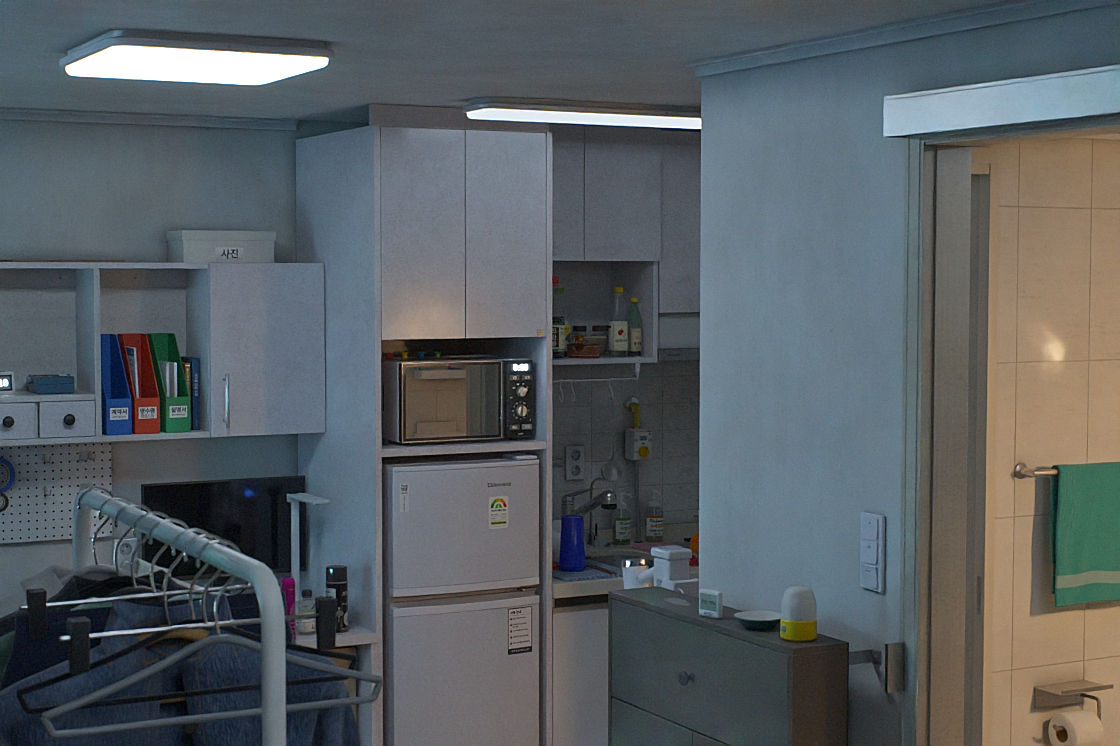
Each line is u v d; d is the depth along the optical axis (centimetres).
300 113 573.6
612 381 627.8
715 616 395.5
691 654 398.5
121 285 571.2
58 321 564.3
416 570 551.5
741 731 381.8
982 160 455.6
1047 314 473.1
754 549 419.5
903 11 348.7
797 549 404.4
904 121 358.0
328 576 544.0
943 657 370.3
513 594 572.0
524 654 570.5
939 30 355.8
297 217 599.0
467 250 555.4
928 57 360.6
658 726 411.8
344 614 544.9
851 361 385.3
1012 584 472.3
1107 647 489.0
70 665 205.2
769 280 411.3
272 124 593.7
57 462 565.5
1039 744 479.3
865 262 380.2
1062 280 475.0
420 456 577.8
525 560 569.0
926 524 367.2
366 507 551.8
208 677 227.2
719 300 429.8
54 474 565.2
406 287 546.5
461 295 555.2
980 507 463.0
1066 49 327.0
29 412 538.3
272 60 390.2
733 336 424.9
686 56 421.6
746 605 423.0
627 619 423.0
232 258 568.4
